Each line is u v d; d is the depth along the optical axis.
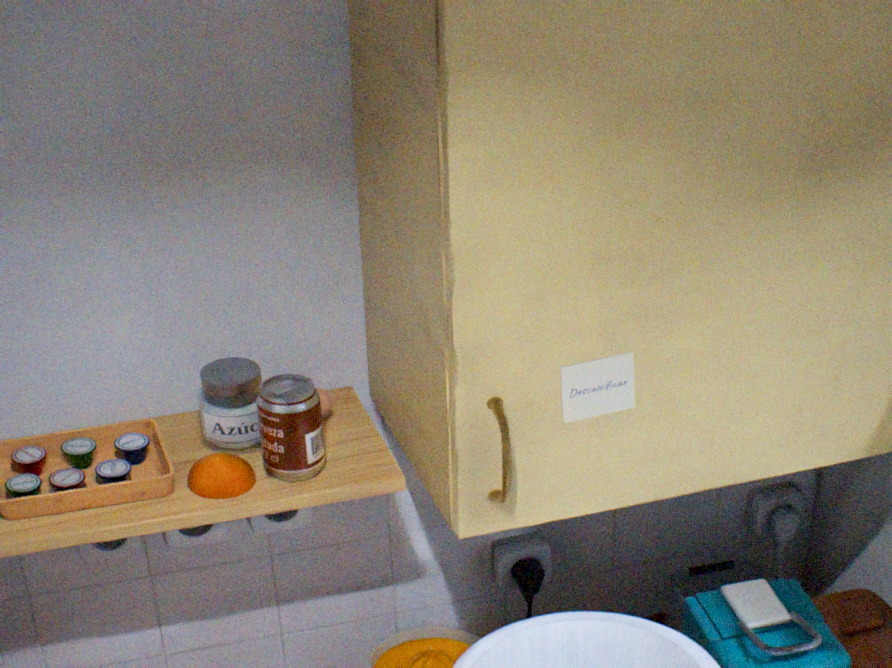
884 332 1.834
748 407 1.822
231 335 1.968
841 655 2.008
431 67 1.557
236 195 1.886
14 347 1.887
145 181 1.844
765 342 1.787
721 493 2.320
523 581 2.205
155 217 1.867
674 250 1.694
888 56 1.665
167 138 1.828
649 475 1.824
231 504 1.815
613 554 2.312
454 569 2.236
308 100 1.859
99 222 1.849
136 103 1.798
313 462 1.846
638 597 2.367
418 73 1.602
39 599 2.055
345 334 2.015
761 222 1.711
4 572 2.020
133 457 1.870
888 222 1.763
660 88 1.601
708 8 1.576
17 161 1.786
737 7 1.585
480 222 1.609
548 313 1.682
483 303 1.653
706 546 2.360
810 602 2.108
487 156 1.578
